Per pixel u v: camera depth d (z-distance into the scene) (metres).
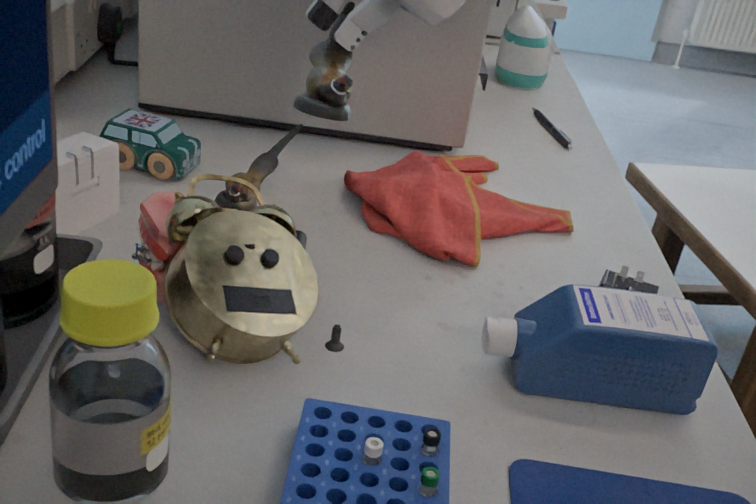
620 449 0.649
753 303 1.876
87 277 0.496
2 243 0.358
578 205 1.008
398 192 0.907
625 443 0.655
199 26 1.016
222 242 0.669
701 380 0.675
